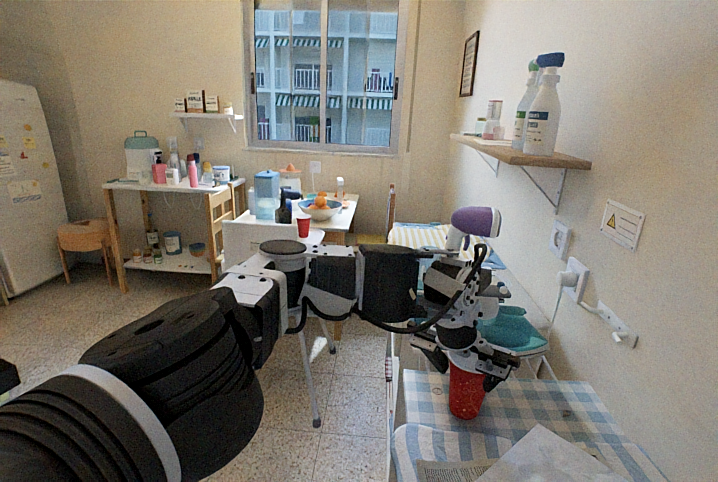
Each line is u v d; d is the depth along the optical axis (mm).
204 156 2904
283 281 394
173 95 2767
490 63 1778
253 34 2680
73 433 168
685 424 562
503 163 1508
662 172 625
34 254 2663
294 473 1484
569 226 949
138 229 3148
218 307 263
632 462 552
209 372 235
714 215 530
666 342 594
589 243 850
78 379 192
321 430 1698
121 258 2723
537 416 639
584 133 894
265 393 1900
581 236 887
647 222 656
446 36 2516
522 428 613
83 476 162
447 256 493
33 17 2665
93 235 2707
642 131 680
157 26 2613
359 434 1686
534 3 1238
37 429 166
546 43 1132
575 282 878
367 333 2444
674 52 629
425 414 637
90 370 199
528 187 1235
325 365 2126
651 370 622
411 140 2756
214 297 281
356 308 460
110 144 2922
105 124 2872
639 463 550
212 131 2836
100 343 251
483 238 1651
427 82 2620
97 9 2606
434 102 2660
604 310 766
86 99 2817
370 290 462
